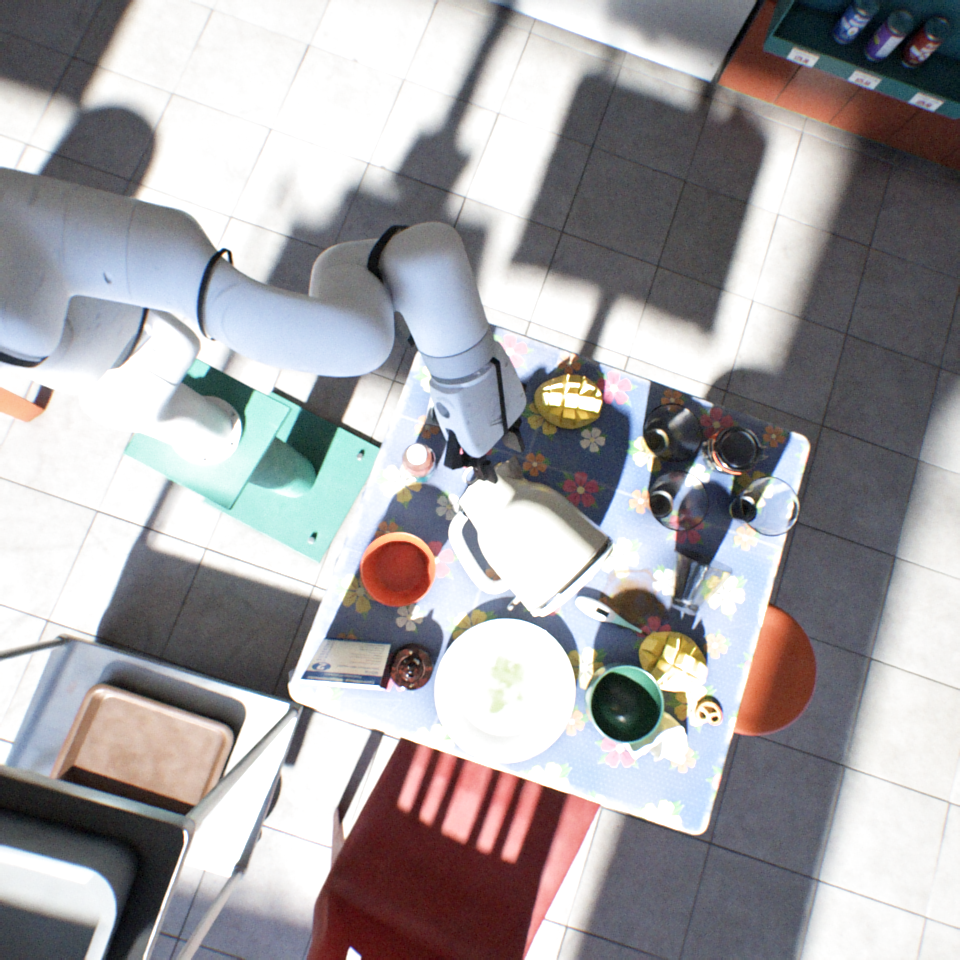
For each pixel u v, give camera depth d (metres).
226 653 1.606
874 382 1.842
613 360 1.793
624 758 0.917
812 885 1.631
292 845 1.554
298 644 1.622
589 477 0.972
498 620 0.911
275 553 1.650
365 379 1.733
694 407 1.000
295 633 1.626
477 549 0.944
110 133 1.780
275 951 1.518
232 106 1.818
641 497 0.973
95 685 1.404
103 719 1.422
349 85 1.854
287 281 1.756
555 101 1.896
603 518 0.964
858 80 1.624
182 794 1.412
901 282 1.895
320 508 1.663
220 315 0.449
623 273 1.833
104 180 1.759
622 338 1.804
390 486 0.948
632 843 1.613
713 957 1.588
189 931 1.511
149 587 1.615
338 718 1.606
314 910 1.104
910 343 1.869
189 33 1.840
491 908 1.171
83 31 1.817
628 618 0.945
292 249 1.770
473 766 1.193
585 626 0.939
